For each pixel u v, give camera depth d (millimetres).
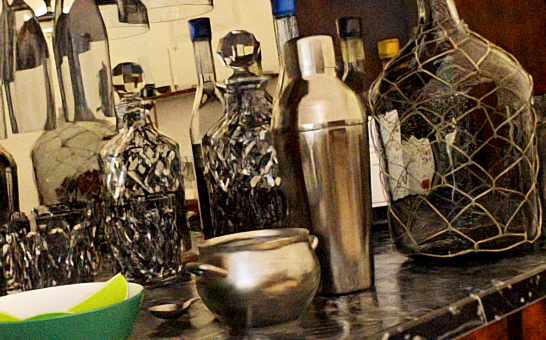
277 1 1059
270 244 595
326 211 704
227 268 599
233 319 610
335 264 709
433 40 790
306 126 698
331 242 707
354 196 705
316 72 714
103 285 587
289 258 598
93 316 509
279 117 719
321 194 703
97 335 517
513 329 730
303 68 715
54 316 500
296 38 719
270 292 591
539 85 1022
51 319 499
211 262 610
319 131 696
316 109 698
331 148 697
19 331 503
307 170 705
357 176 706
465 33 793
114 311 519
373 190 1093
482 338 682
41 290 617
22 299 609
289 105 711
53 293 617
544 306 747
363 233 712
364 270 715
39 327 501
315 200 706
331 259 709
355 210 706
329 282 713
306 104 701
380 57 1204
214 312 622
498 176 751
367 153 716
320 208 705
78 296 614
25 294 612
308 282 604
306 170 705
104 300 578
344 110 699
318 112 697
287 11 1058
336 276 710
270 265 593
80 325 507
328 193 702
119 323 527
